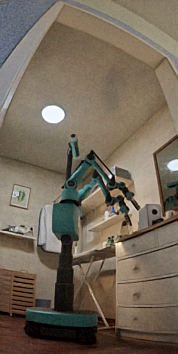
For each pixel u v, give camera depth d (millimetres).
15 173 3396
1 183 3194
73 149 2308
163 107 2429
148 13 2251
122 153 3046
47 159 3492
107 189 1976
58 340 1178
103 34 1343
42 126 2822
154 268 1354
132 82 2179
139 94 2319
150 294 1292
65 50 1852
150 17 2320
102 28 1295
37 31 707
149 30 1917
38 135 2981
